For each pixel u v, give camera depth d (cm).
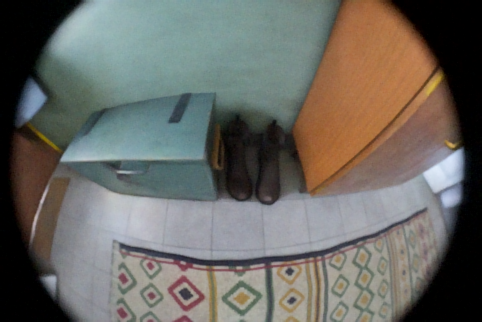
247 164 63.6
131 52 25.4
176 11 18.6
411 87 8.2
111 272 33.3
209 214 51.3
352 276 35.2
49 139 46.6
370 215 49.7
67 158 24.1
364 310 24.8
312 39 24.7
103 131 29.6
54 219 36.8
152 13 17.5
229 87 41.4
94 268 31.9
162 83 37.4
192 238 46.0
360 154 21.4
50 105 27.8
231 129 55.0
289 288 36.0
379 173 27.5
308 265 40.2
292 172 62.2
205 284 36.8
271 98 45.1
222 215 51.4
